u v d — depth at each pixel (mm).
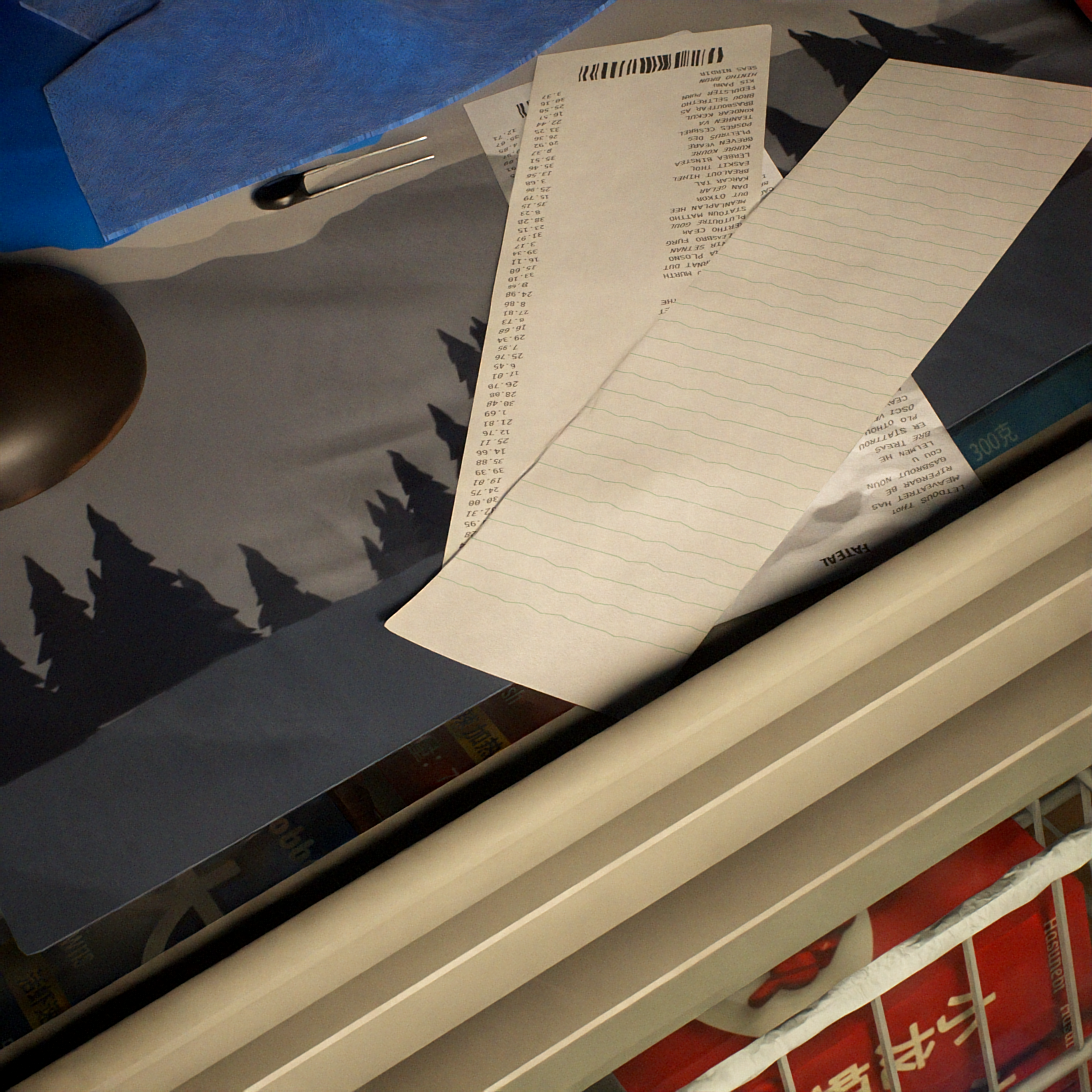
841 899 553
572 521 614
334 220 744
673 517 606
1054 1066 696
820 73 744
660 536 601
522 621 591
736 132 728
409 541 624
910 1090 691
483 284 701
